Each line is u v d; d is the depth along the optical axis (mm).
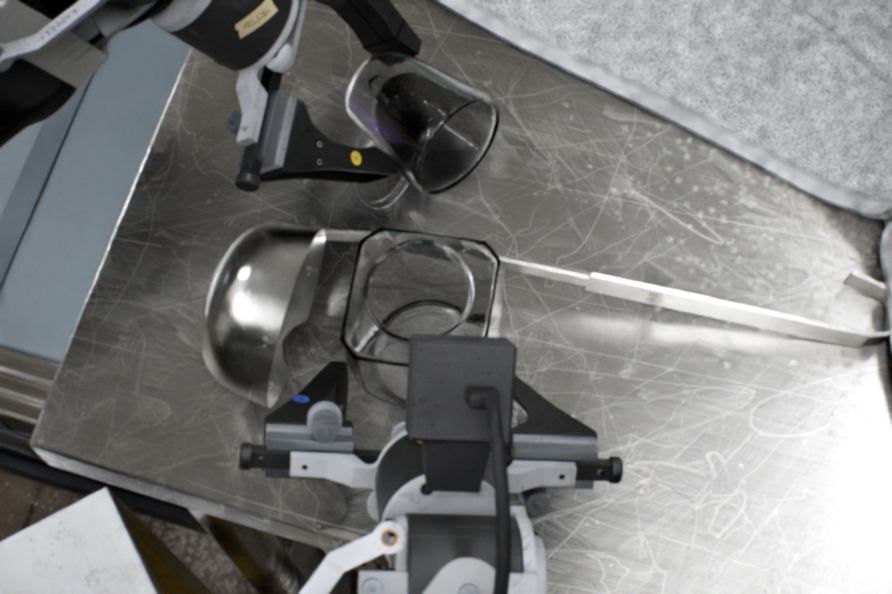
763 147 888
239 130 806
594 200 886
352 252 881
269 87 814
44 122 1254
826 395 836
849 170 870
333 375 787
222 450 841
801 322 827
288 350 861
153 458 841
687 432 833
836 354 845
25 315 1193
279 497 830
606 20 925
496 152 901
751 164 890
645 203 884
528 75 919
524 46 921
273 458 719
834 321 852
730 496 818
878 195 855
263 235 793
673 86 906
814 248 869
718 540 810
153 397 854
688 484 822
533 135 904
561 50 918
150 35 1283
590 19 926
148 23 1287
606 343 854
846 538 806
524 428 747
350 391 850
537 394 787
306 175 845
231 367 786
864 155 870
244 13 783
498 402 601
